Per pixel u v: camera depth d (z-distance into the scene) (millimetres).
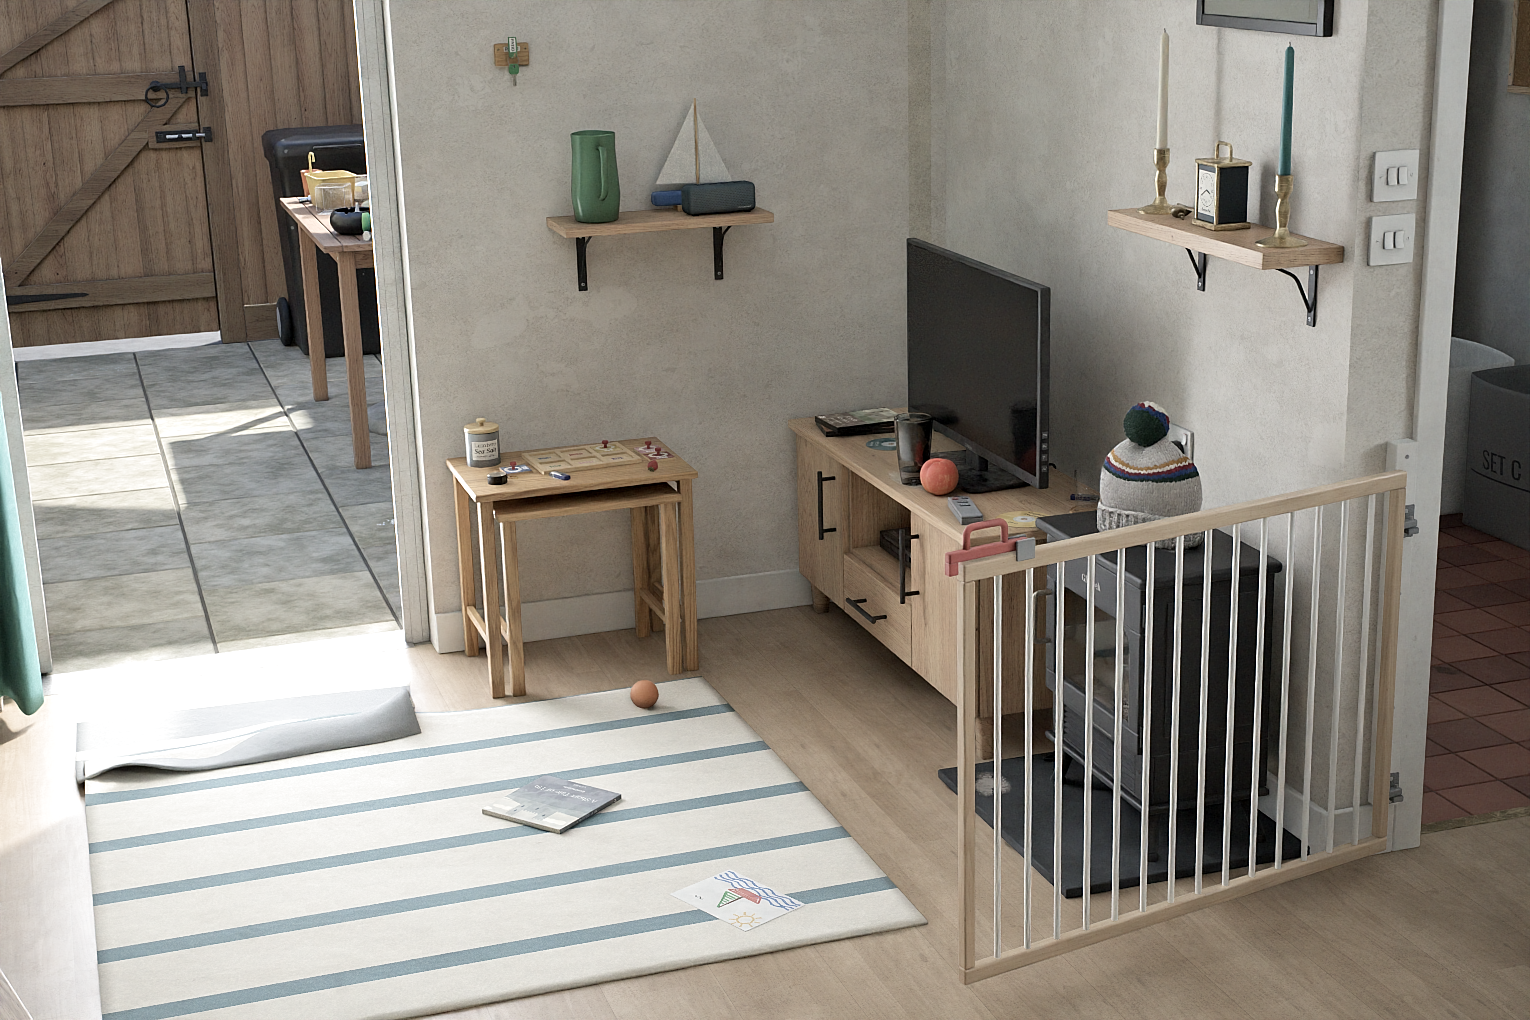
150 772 4633
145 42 8712
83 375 8552
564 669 5194
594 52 5078
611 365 5287
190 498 6765
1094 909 3919
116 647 5437
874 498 5176
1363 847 4008
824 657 5225
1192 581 3909
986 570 3410
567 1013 3609
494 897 4017
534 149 5092
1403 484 3841
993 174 5163
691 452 5411
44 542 6343
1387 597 3904
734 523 5497
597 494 5035
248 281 9052
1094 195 4678
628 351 5291
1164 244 4409
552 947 3822
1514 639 5221
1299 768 4140
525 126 5071
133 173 8825
